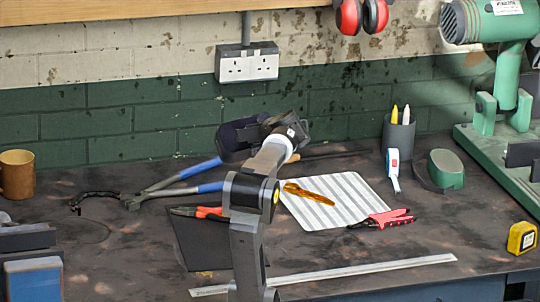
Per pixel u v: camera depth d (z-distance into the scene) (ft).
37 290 8.539
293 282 9.487
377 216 10.329
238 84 11.094
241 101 11.170
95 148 10.934
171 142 11.128
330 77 11.337
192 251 9.783
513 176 10.798
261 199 8.086
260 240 8.252
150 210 10.341
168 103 10.968
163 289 9.328
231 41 10.908
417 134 11.856
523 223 9.993
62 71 10.561
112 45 10.600
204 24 10.770
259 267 8.345
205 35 10.814
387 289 9.504
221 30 10.839
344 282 9.528
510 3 10.844
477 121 11.508
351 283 9.520
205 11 10.481
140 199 10.378
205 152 11.268
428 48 11.517
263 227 10.187
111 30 10.544
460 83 11.770
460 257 9.924
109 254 9.718
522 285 12.728
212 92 11.050
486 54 11.713
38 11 10.058
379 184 10.922
